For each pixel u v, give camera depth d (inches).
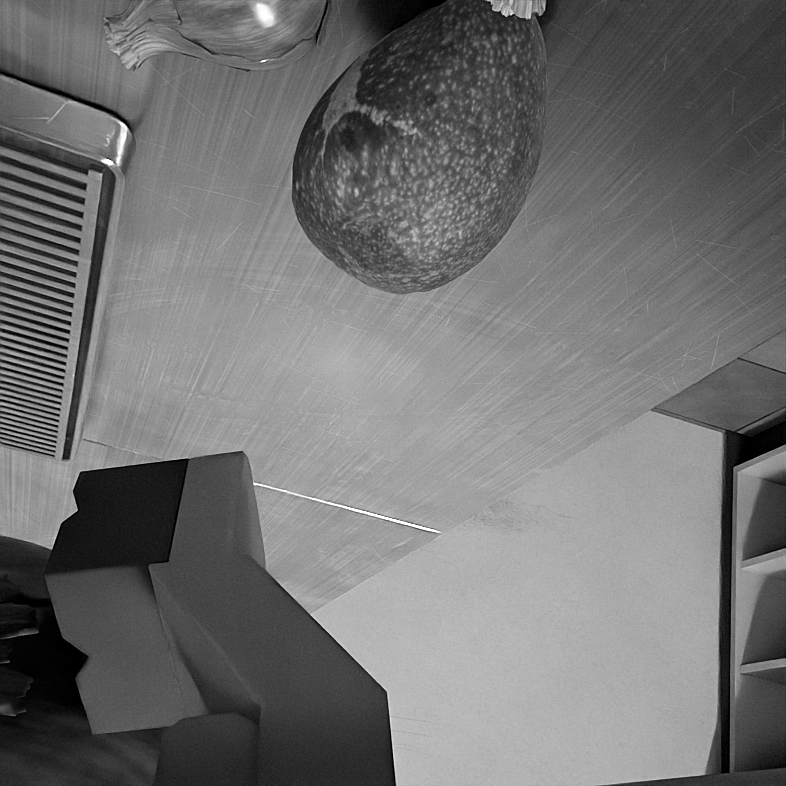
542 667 88.62
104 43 14.24
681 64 12.87
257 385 24.11
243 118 15.18
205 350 22.80
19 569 3.74
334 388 23.55
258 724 2.55
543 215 16.15
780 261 16.30
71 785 3.39
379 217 11.69
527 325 19.42
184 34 11.26
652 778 88.49
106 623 3.16
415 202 11.54
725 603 96.08
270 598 2.84
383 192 11.56
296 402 24.67
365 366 22.21
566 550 93.48
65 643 3.60
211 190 17.02
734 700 91.98
